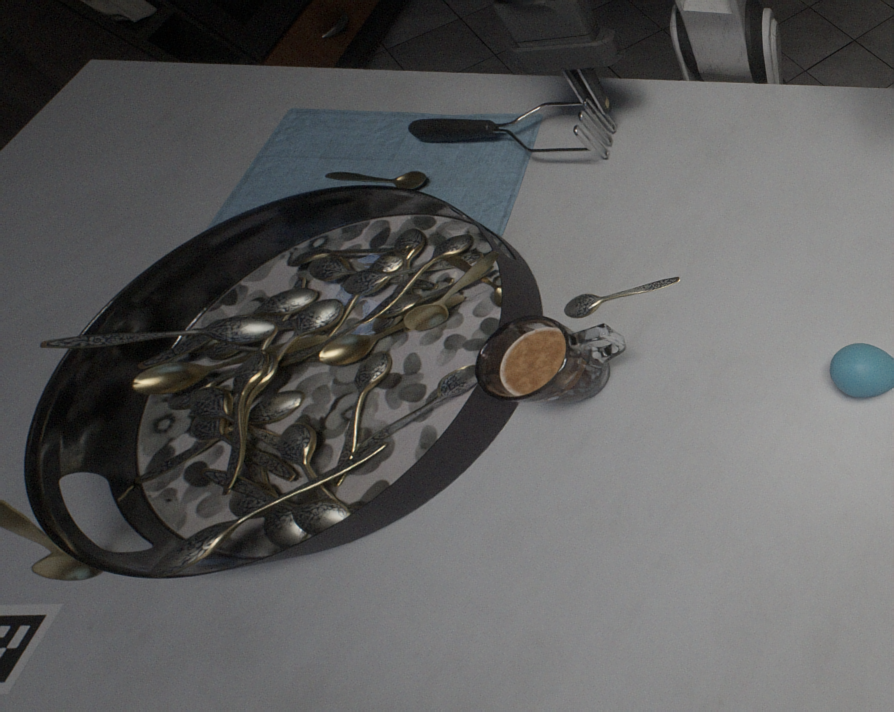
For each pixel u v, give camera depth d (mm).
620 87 567
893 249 493
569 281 453
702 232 486
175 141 492
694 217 494
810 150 544
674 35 685
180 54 1126
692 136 541
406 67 1493
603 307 444
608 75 1536
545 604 342
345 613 332
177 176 474
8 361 389
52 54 858
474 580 345
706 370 424
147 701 306
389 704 313
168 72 530
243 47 1134
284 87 532
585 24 418
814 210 508
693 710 322
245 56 1141
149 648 317
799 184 522
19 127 825
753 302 456
